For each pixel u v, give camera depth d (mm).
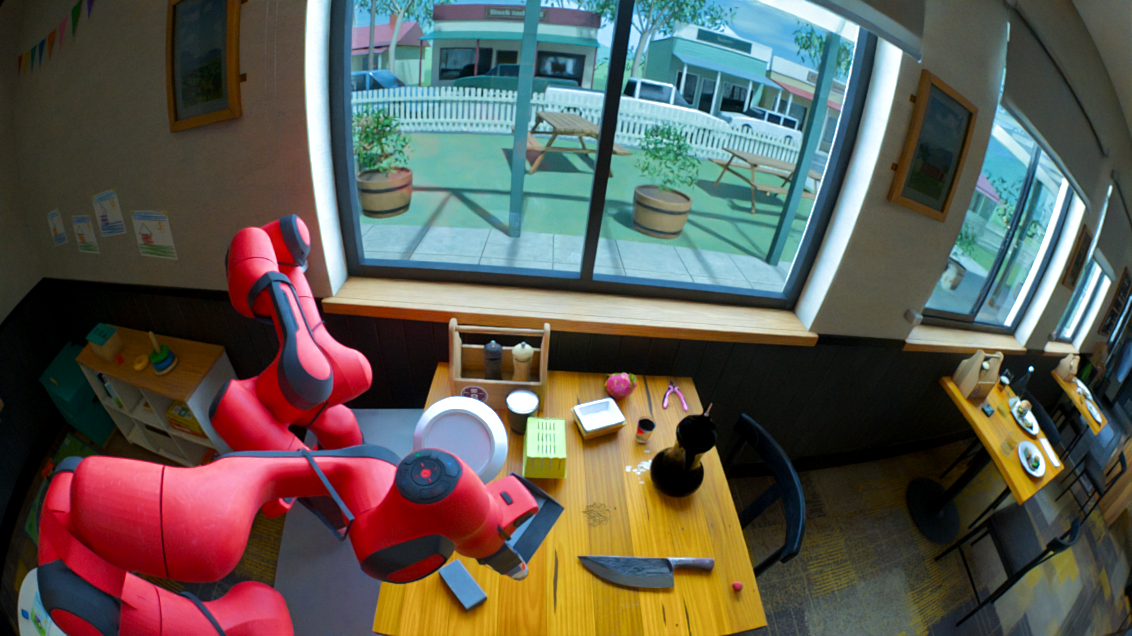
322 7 706
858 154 1000
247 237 594
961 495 1592
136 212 852
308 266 1052
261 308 561
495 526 441
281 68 721
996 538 918
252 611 320
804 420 1576
